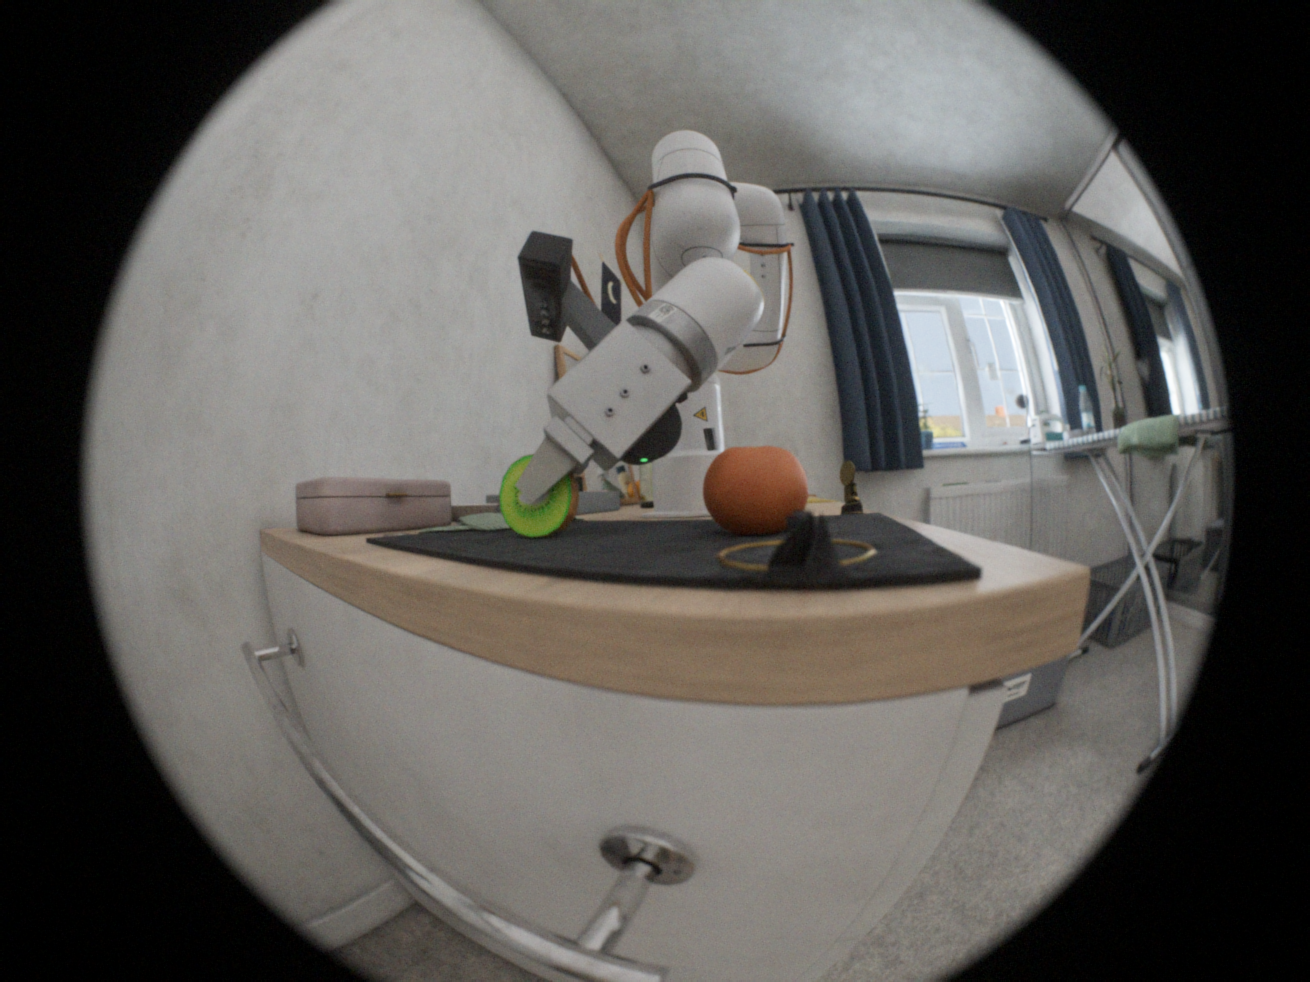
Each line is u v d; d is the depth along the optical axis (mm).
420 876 52
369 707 153
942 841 317
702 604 96
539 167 851
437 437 606
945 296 1402
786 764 80
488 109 579
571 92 895
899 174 1204
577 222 1099
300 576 192
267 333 267
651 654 94
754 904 75
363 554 168
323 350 367
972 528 1145
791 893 71
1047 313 931
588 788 100
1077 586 51
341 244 353
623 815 95
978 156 810
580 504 644
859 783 71
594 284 1228
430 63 332
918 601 73
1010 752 458
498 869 122
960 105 559
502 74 571
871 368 1248
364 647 148
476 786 120
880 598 81
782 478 191
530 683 107
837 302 1306
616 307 1408
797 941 63
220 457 214
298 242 274
